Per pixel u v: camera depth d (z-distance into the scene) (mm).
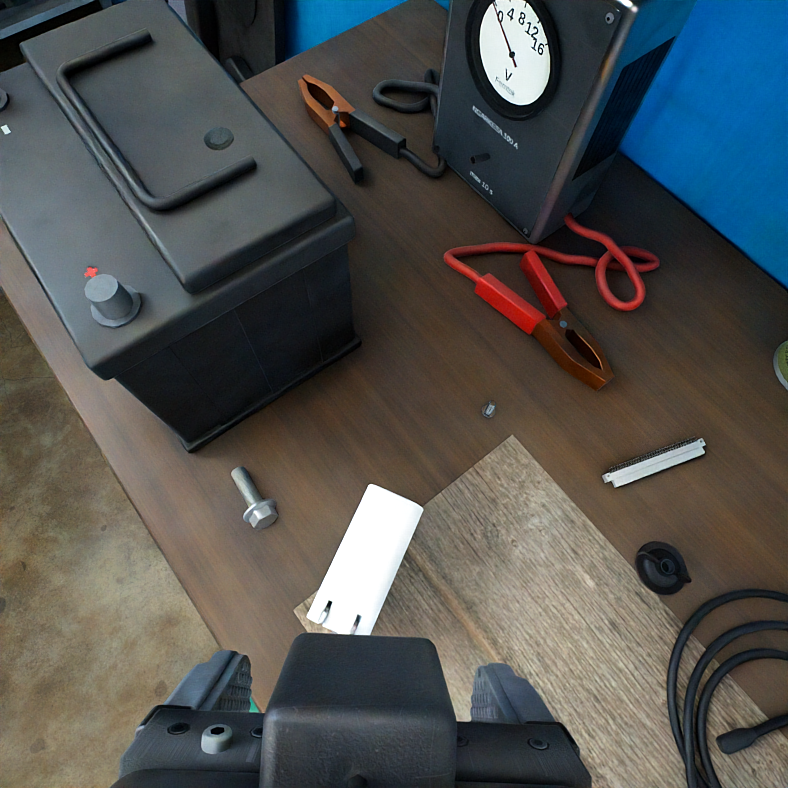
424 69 618
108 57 345
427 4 661
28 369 1386
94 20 361
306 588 408
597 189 558
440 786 85
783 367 476
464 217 541
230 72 1074
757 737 371
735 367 486
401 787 84
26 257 310
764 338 498
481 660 391
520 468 445
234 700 162
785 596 408
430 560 417
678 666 393
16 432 1323
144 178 312
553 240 533
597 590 411
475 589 409
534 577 414
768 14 409
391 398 467
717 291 515
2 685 1122
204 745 109
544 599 408
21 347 1409
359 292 505
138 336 292
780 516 437
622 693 386
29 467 1292
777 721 376
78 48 350
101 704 1113
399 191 551
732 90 459
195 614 1181
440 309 501
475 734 120
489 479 441
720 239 538
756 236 517
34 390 1365
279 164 318
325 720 85
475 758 111
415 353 483
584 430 460
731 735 370
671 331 498
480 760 111
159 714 121
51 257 309
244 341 365
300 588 408
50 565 1211
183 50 352
